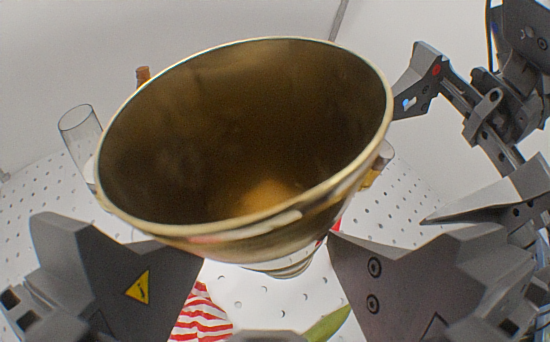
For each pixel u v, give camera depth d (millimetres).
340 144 87
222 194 126
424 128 553
